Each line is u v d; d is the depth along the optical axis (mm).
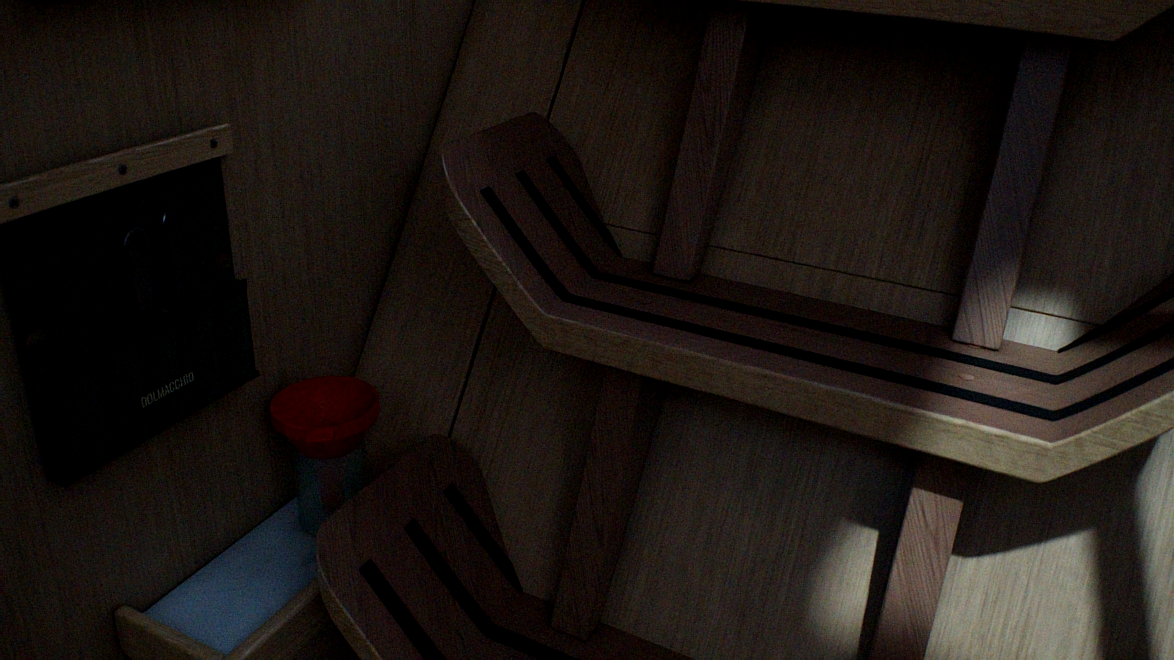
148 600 798
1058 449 633
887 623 721
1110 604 713
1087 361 713
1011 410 670
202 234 753
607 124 947
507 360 930
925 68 848
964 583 751
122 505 750
